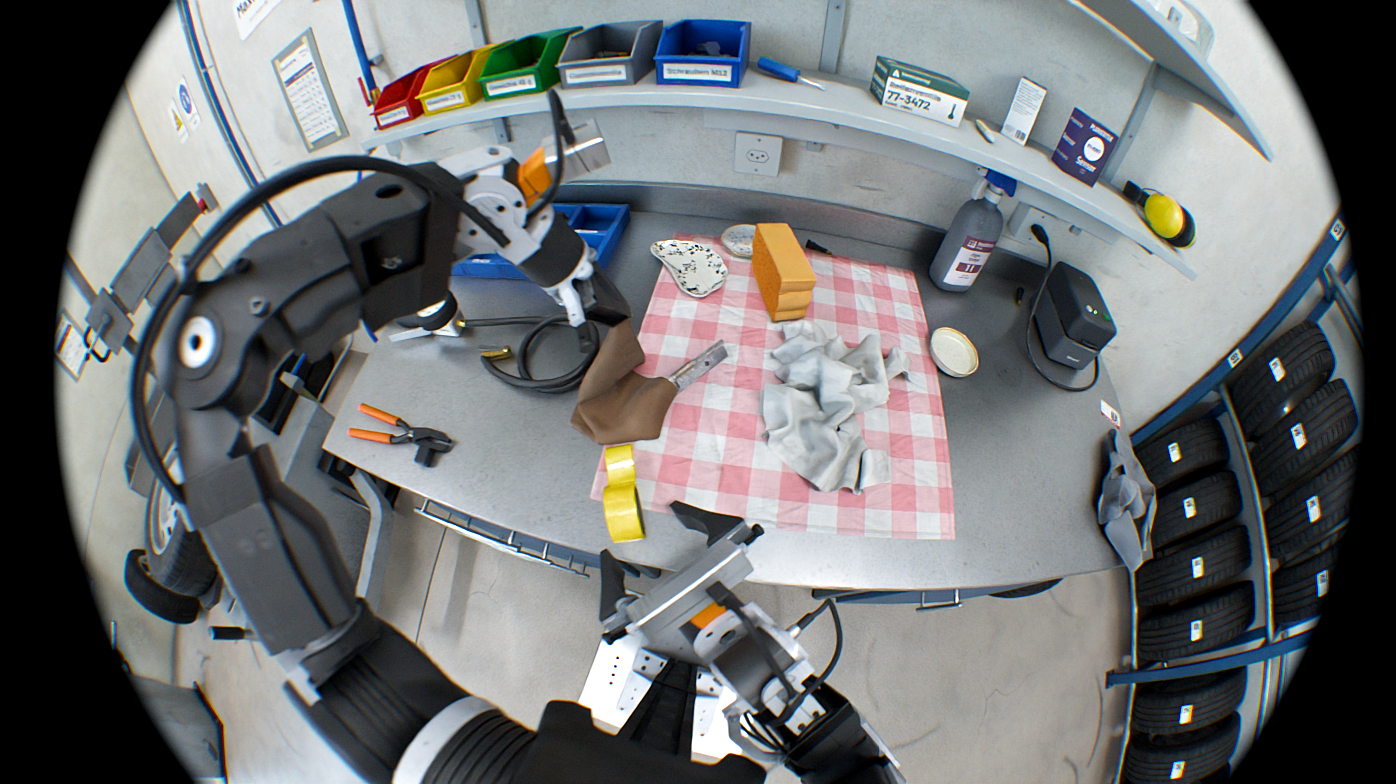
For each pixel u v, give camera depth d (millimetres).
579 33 394
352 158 97
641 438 509
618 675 670
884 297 680
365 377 561
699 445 518
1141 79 261
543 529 448
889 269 726
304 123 547
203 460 68
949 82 370
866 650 1061
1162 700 400
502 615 1092
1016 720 803
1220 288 457
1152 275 572
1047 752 667
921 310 667
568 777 100
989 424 539
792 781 800
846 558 437
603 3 443
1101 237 542
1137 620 794
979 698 895
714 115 584
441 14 417
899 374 587
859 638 1087
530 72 396
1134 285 624
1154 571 762
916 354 610
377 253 163
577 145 223
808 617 262
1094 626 948
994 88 437
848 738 212
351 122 591
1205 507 604
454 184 177
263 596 77
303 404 885
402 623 1004
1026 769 650
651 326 627
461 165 196
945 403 560
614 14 462
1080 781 500
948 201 658
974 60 411
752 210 766
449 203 178
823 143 597
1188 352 691
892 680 989
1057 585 1097
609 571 348
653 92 394
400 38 439
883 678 997
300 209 828
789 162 676
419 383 559
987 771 699
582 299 316
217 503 70
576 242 301
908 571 423
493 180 209
